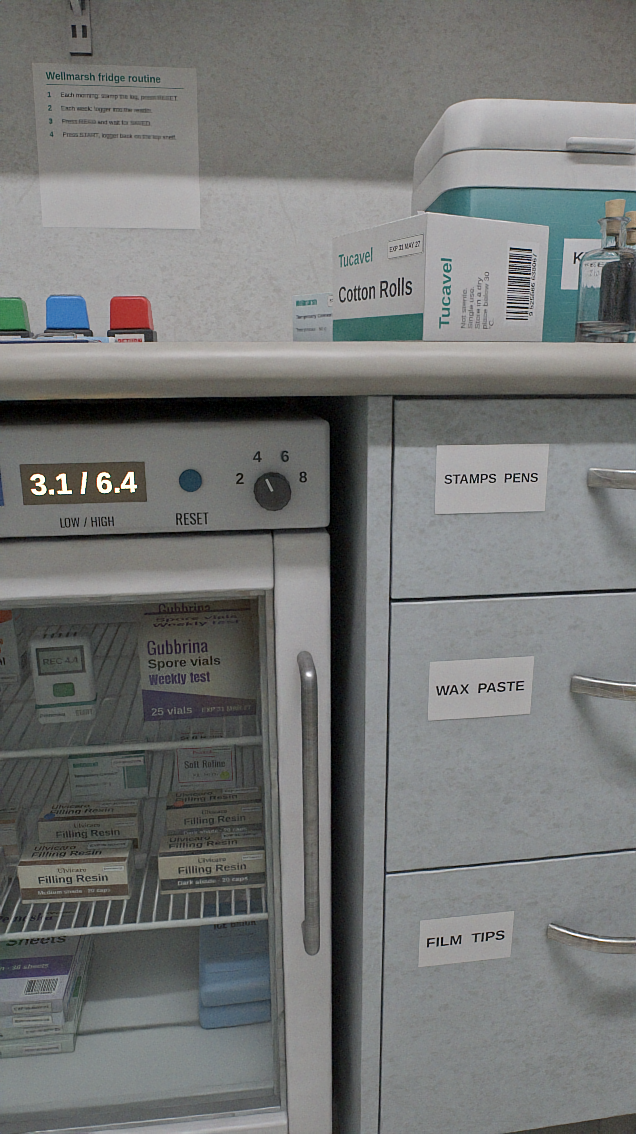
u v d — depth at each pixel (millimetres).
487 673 583
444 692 582
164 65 948
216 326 1039
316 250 1030
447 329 528
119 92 948
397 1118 693
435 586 559
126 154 968
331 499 725
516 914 647
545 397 553
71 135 954
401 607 560
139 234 997
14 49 922
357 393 507
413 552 550
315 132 991
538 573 567
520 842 628
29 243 982
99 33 929
